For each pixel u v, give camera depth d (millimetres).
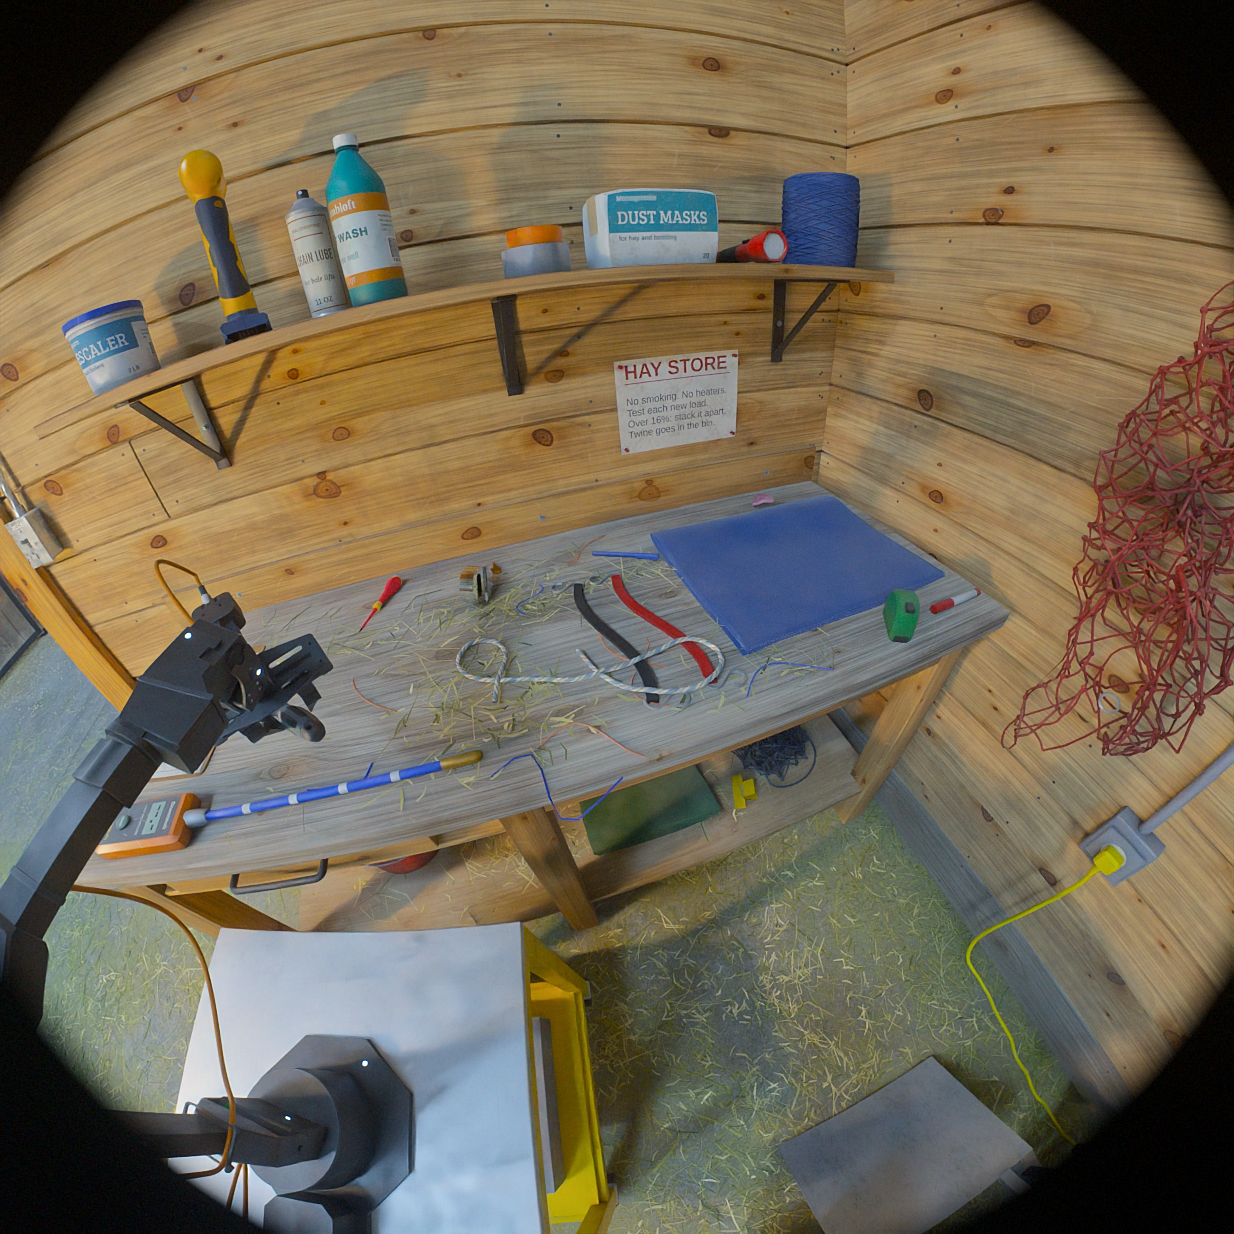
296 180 525
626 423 961
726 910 1066
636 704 622
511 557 976
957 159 522
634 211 573
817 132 687
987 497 721
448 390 814
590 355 857
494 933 485
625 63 552
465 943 474
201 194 384
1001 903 792
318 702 662
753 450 1100
